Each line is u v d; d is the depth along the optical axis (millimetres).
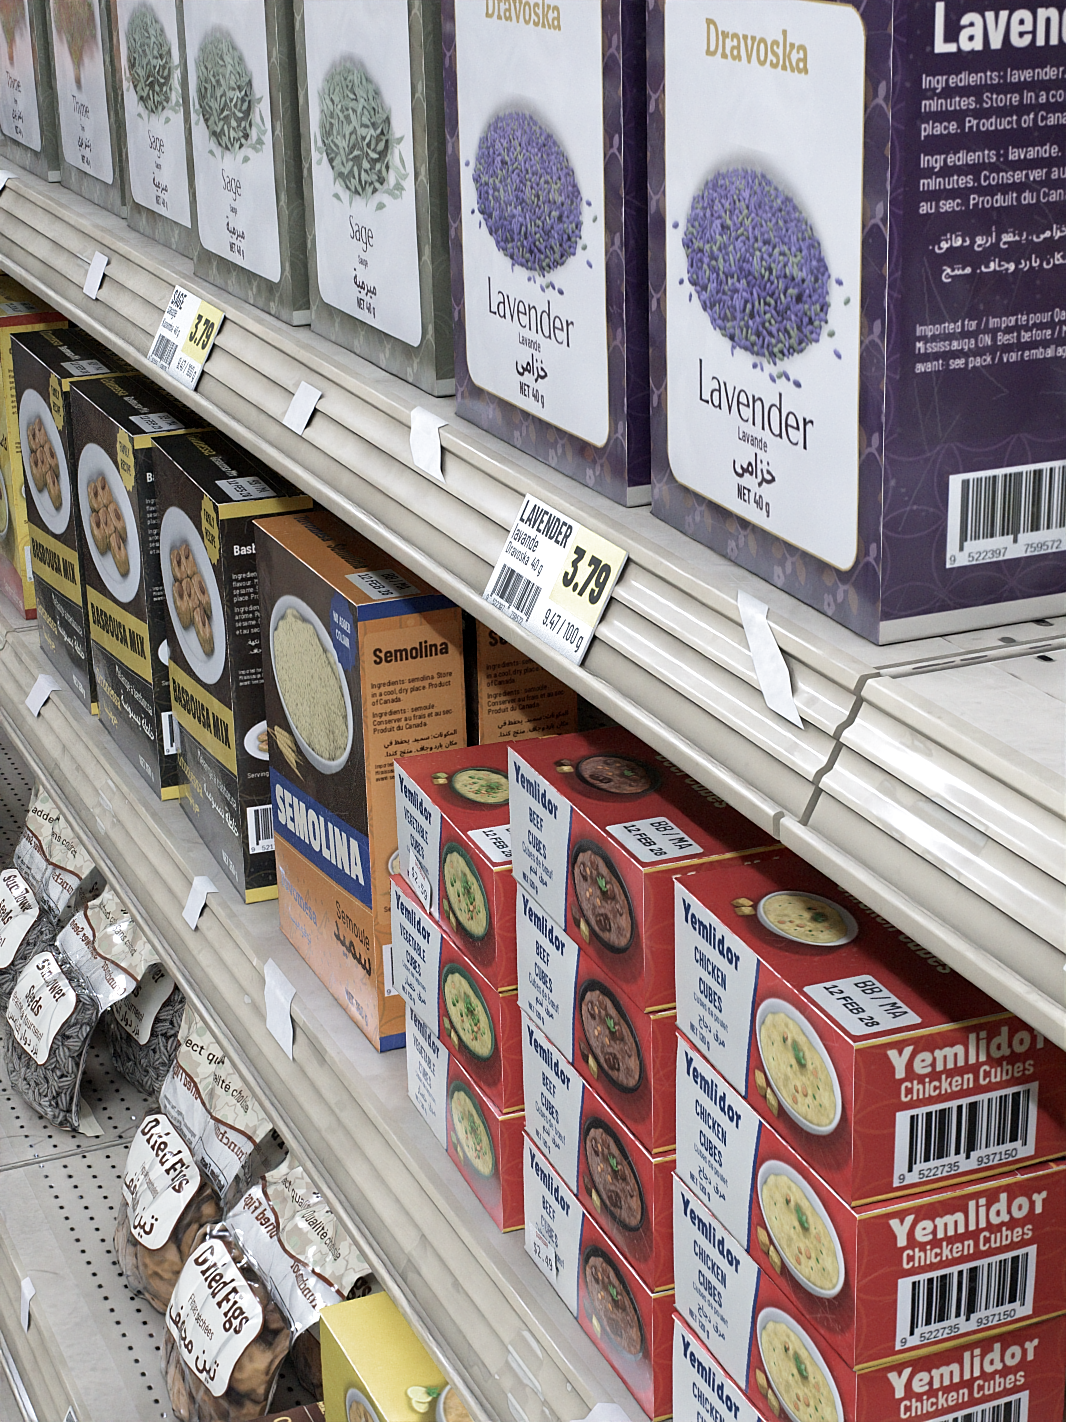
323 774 929
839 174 513
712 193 568
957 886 469
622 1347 723
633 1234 702
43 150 1183
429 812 816
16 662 1367
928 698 498
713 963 630
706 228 573
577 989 716
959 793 476
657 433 616
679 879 645
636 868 657
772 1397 635
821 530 544
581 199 627
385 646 871
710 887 640
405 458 728
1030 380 522
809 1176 594
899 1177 577
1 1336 1379
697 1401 678
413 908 842
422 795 821
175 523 1067
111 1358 1307
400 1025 919
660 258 599
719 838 670
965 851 470
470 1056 810
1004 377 519
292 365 827
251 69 850
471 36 675
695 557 592
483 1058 799
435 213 733
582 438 651
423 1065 864
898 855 486
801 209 529
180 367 912
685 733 563
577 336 642
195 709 1081
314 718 929
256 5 835
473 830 787
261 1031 977
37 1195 1460
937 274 506
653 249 602
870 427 517
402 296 763
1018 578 536
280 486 1011
